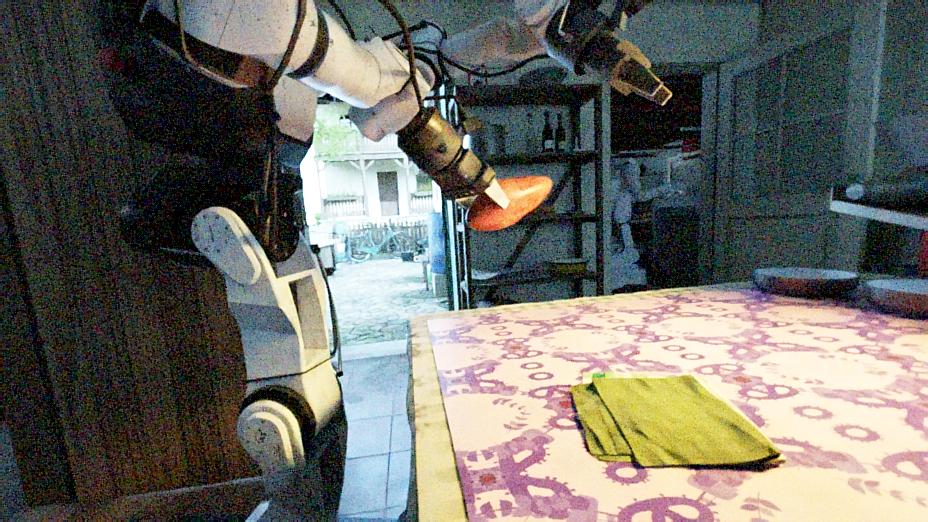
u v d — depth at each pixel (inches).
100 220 47.41
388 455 58.64
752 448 11.03
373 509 47.66
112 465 51.46
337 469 29.46
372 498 49.60
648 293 34.08
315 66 13.51
